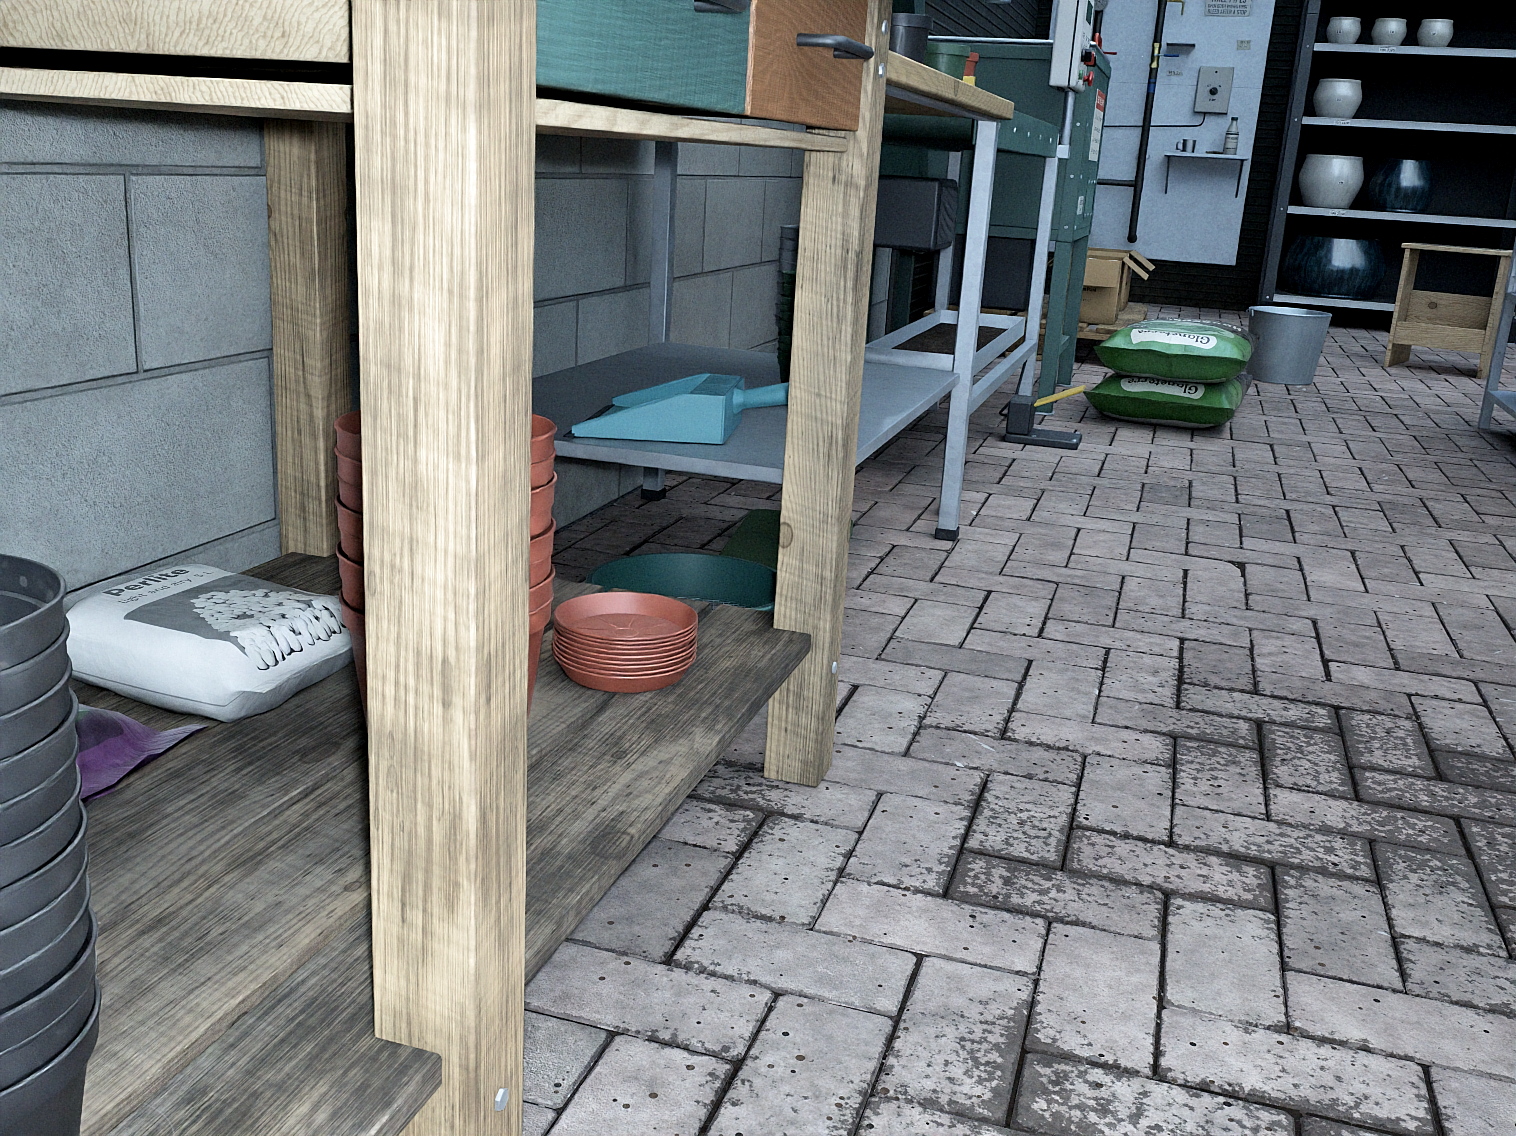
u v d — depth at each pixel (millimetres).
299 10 741
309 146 1549
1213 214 7764
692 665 1401
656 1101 1032
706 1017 1137
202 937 881
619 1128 1001
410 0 631
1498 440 4120
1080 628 2171
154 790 1070
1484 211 7336
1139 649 2092
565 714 1261
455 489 688
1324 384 5091
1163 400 3911
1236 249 7774
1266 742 1770
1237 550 2695
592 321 2548
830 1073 1076
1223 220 7757
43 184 1302
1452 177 7341
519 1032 835
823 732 1551
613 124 832
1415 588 2508
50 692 560
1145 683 1953
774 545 2417
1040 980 1218
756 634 1503
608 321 2618
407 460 692
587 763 1164
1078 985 1213
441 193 650
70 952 594
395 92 644
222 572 1348
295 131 1550
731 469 1694
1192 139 7534
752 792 1544
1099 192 7915
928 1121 1028
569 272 2425
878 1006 1165
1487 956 1301
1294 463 3586
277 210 1582
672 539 2530
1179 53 7611
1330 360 5824
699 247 3040
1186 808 1569
